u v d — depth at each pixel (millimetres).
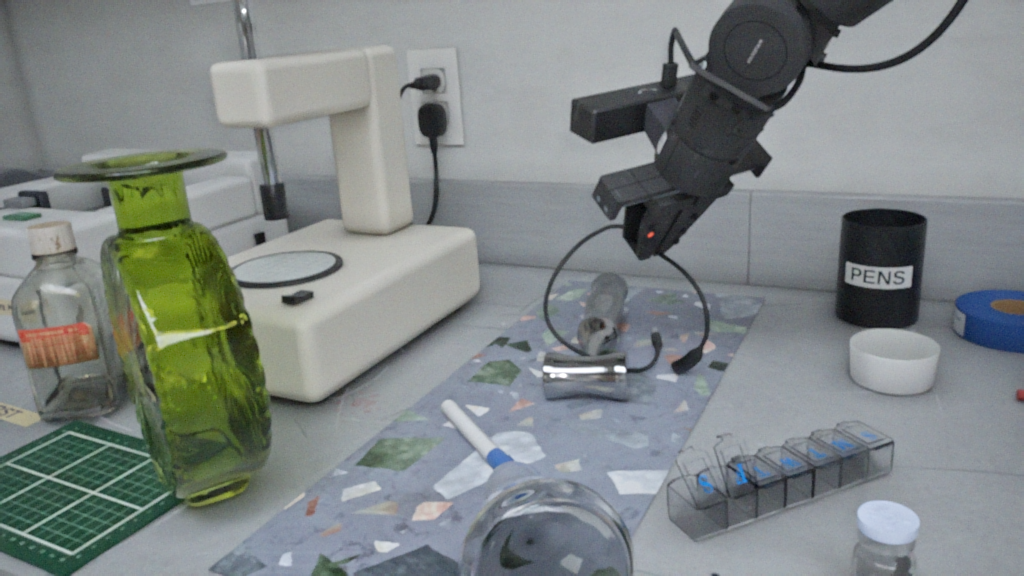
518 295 895
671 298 850
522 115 957
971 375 645
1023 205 742
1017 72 730
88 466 592
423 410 645
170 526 519
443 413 627
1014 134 746
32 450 621
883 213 774
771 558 452
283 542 492
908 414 593
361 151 811
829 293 839
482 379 692
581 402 641
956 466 526
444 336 795
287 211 723
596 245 943
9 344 853
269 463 586
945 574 431
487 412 635
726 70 497
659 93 613
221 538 503
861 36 776
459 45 965
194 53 1150
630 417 612
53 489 565
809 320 774
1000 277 768
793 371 672
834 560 447
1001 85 739
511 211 979
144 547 499
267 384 660
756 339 739
